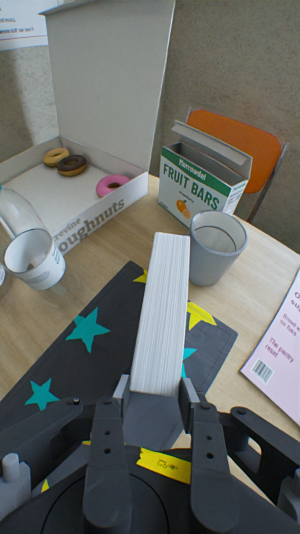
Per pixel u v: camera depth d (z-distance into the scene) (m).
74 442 0.070
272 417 0.195
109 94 0.301
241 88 0.615
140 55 0.223
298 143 0.634
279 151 0.519
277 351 0.239
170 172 0.307
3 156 0.445
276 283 0.306
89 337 0.248
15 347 0.231
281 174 0.775
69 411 0.071
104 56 0.255
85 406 0.083
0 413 0.183
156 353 0.130
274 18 0.393
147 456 0.051
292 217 0.885
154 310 0.147
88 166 0.472
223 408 0.204
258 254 0.338
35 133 0.483
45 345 0.237
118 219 0.368
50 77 0.410
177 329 0.140
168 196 0.353
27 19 0.282
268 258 0.334
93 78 0.297
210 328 0.262
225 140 0.606
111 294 0.284
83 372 0.223
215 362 0.236
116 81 0.275
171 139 1.015
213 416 0.074
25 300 0.271
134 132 0.325
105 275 0.302
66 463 0.162
